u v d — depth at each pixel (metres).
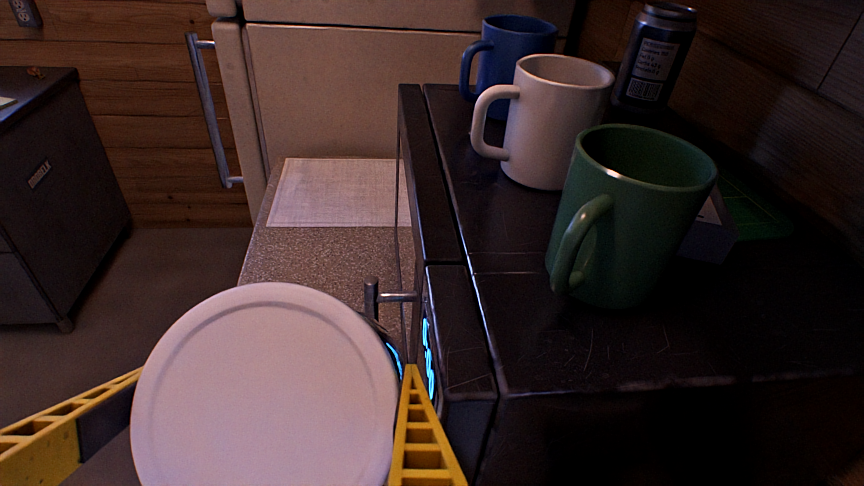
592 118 0.372
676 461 0.332
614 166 0.317
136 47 1.669
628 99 0.543
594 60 0.871
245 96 0.915
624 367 0.269
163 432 0.143
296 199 0.847
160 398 0.145
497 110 0.514
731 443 0.323
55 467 0.117
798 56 0.452
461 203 0.389
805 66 0.445
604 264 0.280
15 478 0.105
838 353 0.290
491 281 0.317
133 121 1.840
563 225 0.294
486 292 0.309
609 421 0.281
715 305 0.316
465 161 0.446
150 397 0.144
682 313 0.307
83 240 1.734
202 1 1.601
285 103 0.933
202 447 0.143
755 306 0.318
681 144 0.289
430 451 0.111
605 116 0.561
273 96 0.921
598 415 0.274
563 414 0.269
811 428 0.324
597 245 0.275
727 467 0.351
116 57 1.682
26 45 1.620
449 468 0.104
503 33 0.464
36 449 0.111
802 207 0.452
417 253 0.379
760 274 0.346
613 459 0.317
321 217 0.810
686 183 0.290
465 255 0.342
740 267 0.352
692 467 0.343
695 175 0.282
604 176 0.252
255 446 0.143
